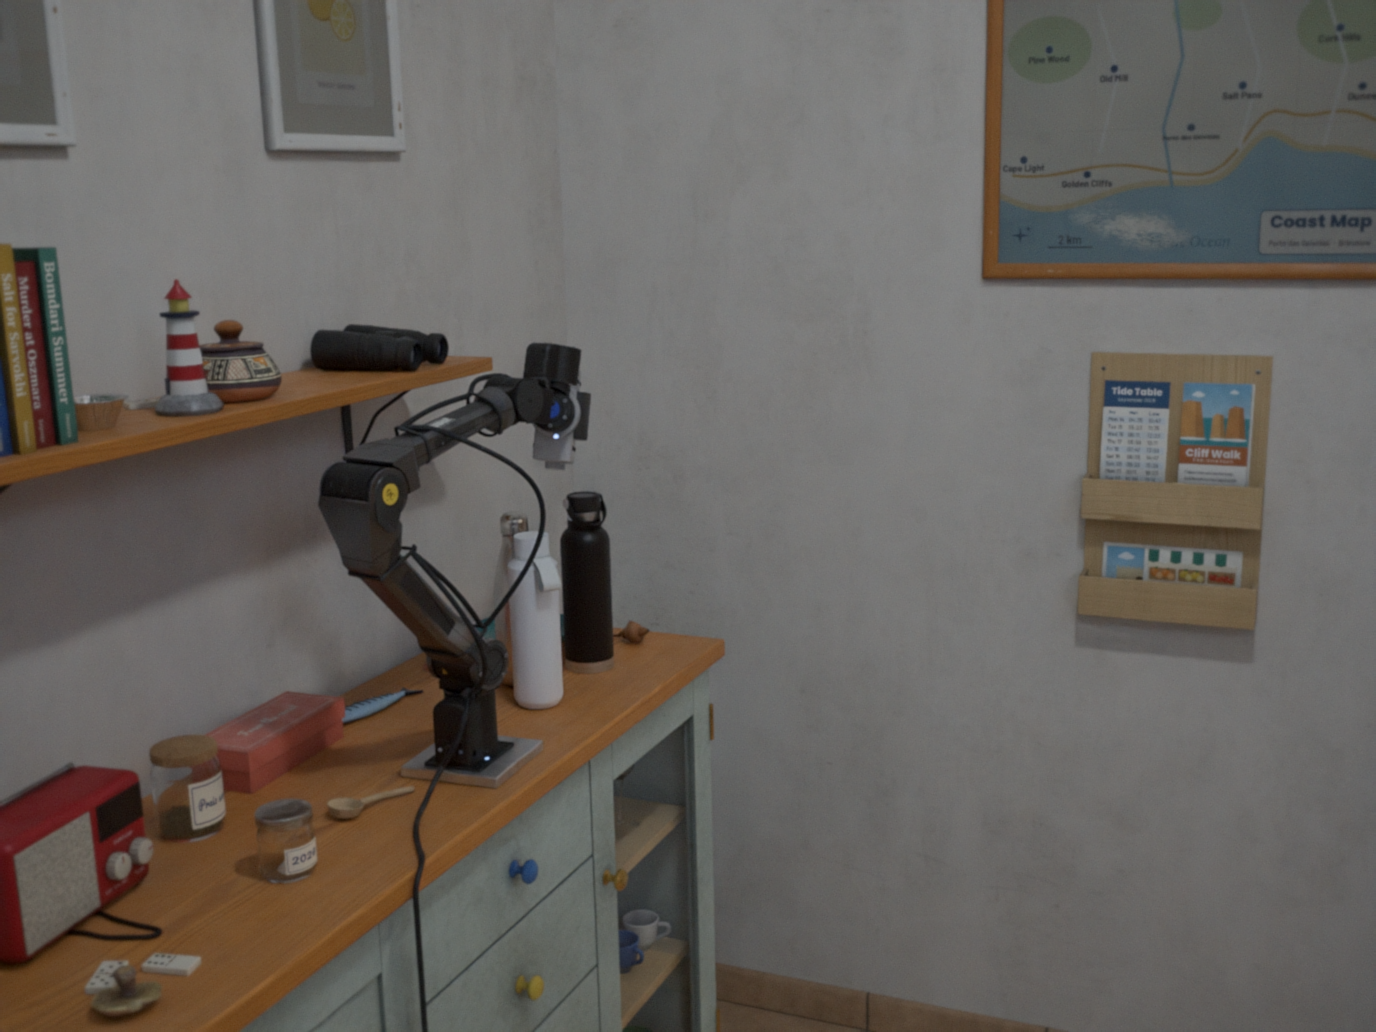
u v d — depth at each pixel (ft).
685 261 8.644
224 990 4.475
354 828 5.593
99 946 4.756
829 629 8.781
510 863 5.998
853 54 8.009
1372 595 7.560
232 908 4.988
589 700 6.926
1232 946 8.233
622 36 8.502
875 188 8.116
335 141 6.773
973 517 8.293
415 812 5.724
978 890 8.761
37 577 5.446
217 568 6.329
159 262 5.900
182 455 6.091
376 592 5.675
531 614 6.687
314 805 5.811
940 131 7.915
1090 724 8.282
